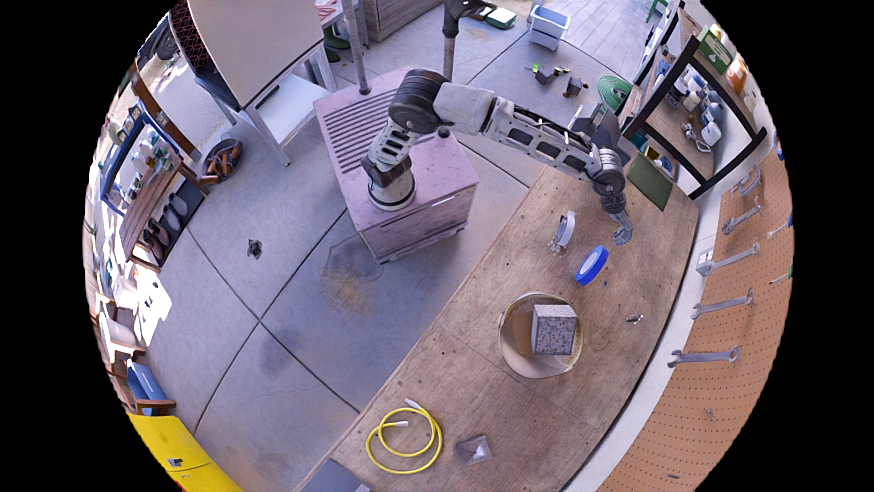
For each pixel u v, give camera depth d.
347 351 1.668
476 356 0.829
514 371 0.757
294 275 1.780
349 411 1.569
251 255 1.803
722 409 0.327
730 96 0.551
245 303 1.717
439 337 0.842
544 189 0.973
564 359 0.788
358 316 1.726
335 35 2.395
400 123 0.638
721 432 0.268
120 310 1.592
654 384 0.744
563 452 0.742
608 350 0.833
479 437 0.753
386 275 1.795
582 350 0.834
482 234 1.876
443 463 0.737
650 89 1.055
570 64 2.346
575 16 2.632
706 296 0.661
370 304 1.746
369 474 0.718
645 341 0.839
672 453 0.396
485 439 0.758
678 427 0.450
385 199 1.170
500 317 0.797
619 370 0.814
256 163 1.991
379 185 1.082
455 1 0.634
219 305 1.702
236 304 1.711
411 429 0.766
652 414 0.589
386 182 1.038
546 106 2.174
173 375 1.518
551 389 0.802
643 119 0.991
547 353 0.735
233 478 1.325
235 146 1.881
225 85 1.366
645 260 0.915
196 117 2.155
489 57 2.312
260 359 1.624
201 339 1.626
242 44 1.021
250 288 1.744
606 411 0.777
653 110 0.919
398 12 2.197
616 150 0.920
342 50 2.322
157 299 1.652
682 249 0.930
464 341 0.840
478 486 0.713
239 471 1.358
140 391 1.277
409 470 0.727
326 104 1.389
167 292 1.696
